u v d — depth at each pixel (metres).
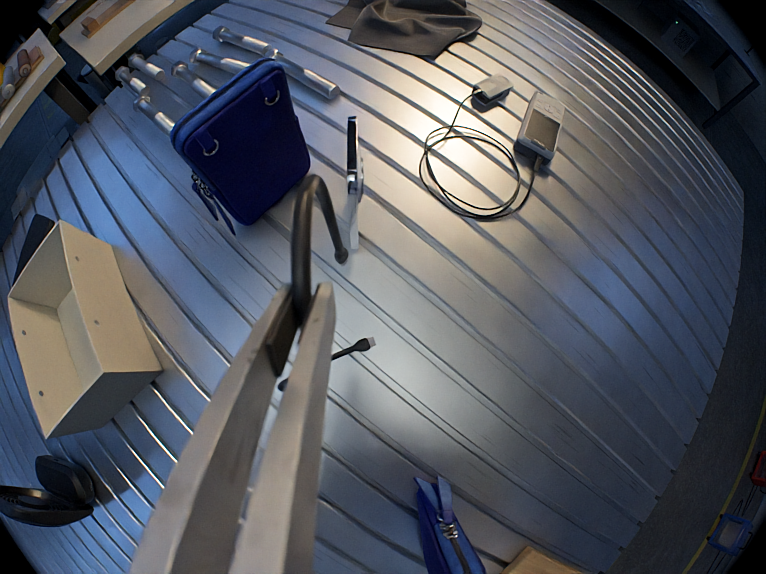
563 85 0.429
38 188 0.368
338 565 0.289
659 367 0.356
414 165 0.382
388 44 0.424
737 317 1.172
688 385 0.339
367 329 0.343
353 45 0.428
